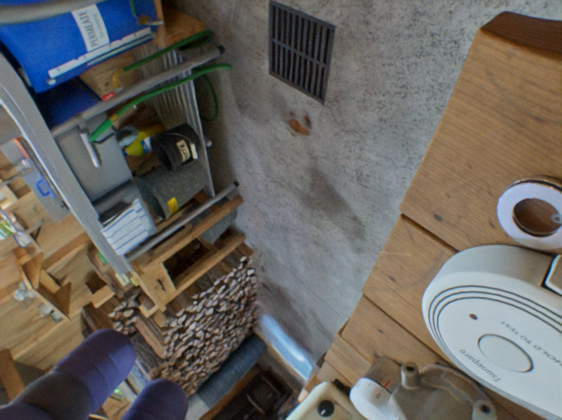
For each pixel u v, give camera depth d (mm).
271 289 3049
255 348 4429
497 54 143
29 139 1081
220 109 1882
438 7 811
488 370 218
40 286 2112
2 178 1746
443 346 244
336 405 548
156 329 2538
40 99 1333
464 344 223
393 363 385
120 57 1897
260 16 1272
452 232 223
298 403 4165
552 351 171
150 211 2828
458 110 174
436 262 250
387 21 937
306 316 2795
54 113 1274
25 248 2073
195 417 3951
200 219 2383
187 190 1956
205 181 2047
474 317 200
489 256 194
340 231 1718
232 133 1938
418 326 314
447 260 240
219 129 2023
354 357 473
